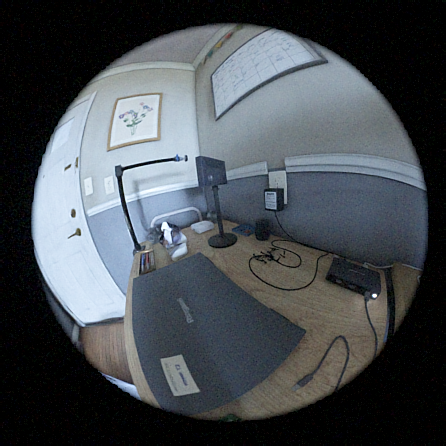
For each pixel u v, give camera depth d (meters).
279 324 0.111
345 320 0.079
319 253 0.275
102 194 0.424
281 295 0.185
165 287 0.198
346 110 0.089
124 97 0.240
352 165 0.149
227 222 0.668
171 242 0.462
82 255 0.339
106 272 0.470
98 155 0.327
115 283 0.516
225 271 0.281
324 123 0.163
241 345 0.091
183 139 0.678
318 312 0.123
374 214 0.132
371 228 0.144
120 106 0.268
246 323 0.123
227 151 0.525
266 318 0.126
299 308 0.146
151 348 0.070
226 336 0.106
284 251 0.309
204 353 0.080
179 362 0.061
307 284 0.191
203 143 0.694
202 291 0.191
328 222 0.257
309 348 0.070
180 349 0.081
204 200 0.899
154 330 0.101
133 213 0.593
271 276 0.241
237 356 0.076
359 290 0.104
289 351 0.068
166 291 0.187
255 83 0.228
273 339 0.091
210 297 0.177
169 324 0.118
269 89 0.216
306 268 0.237
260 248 0.365
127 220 0.367
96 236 0.425
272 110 0.261
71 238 0.262
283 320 0.115
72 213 0.254
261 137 0.348
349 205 0.193
